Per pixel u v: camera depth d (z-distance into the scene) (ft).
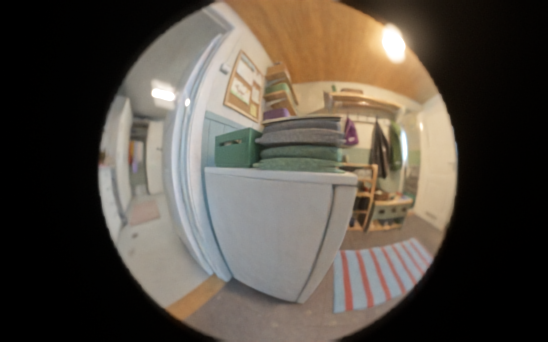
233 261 1.182
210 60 0.837
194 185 1.077
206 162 1.300
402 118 3.458
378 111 2.852
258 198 0.830
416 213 1.842
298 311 0.625
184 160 1.023
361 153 3.592
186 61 1.385
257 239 0.890
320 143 0.747
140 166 3.634
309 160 0.693
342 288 0.929
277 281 0.882
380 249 1.543
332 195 0.647
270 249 0.844
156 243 1.174
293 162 0.751
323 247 0.651
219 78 1.145
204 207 1.211
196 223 1.069
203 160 1.243
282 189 0.743
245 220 0.918
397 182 2.777
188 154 0.995
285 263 0.797
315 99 4.113
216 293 0.820
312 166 0.685
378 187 3.302
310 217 0.678
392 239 1.627
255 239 0.901
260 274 0.979
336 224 0.606
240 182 0.891
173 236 1.961
